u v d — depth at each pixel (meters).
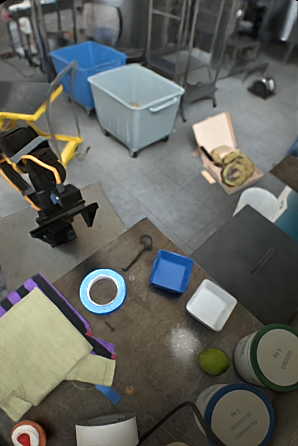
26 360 0.479
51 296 0.555
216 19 2.948
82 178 2.008
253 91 2.967
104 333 0.554
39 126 2.371
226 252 0.822
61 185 0.418
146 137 1.994
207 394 0.441
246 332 0.575
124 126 1.918
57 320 0.517
